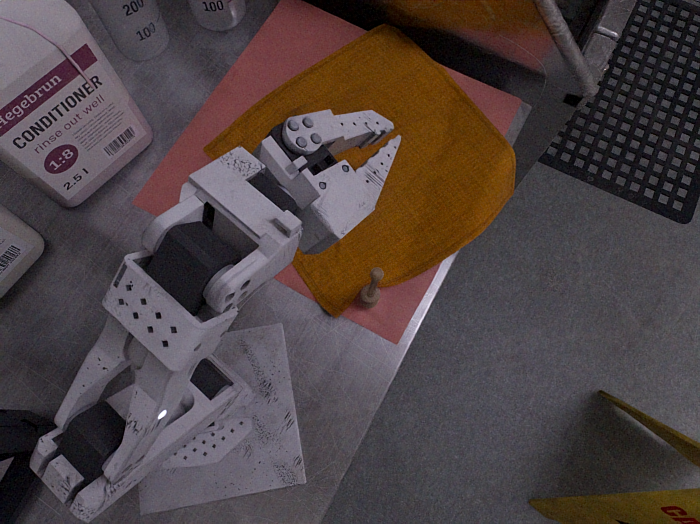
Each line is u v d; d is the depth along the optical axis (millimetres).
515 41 606
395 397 1413
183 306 242
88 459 292
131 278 244
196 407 376
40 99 458
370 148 624
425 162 619
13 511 495
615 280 1512
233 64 659
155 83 652
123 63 660
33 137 480
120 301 251
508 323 1473
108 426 298
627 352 1451
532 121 709
